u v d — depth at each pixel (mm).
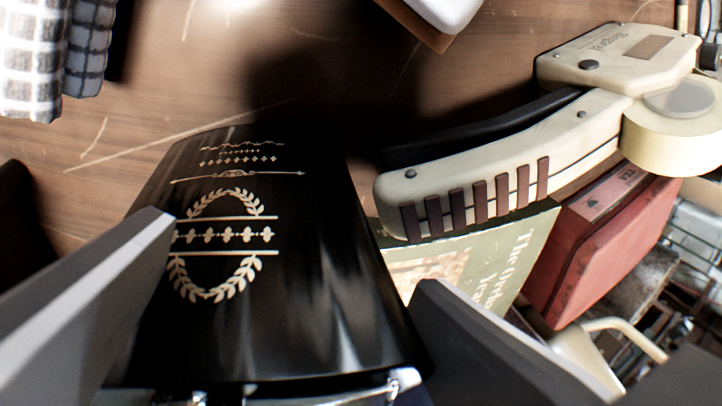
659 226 196
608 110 112
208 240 56
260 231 64
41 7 54
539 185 101
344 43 148
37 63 54
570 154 103
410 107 160
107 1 91
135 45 115
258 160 101
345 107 149
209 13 127
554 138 107
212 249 53
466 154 114
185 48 124
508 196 99
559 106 140
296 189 87
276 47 138
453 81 168
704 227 1686
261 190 83
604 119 109
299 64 141
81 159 101
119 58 112
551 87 171
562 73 160
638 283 194
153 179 86
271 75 137
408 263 132
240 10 132
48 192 89
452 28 110
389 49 155
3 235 55
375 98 154
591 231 163
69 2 66
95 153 104
